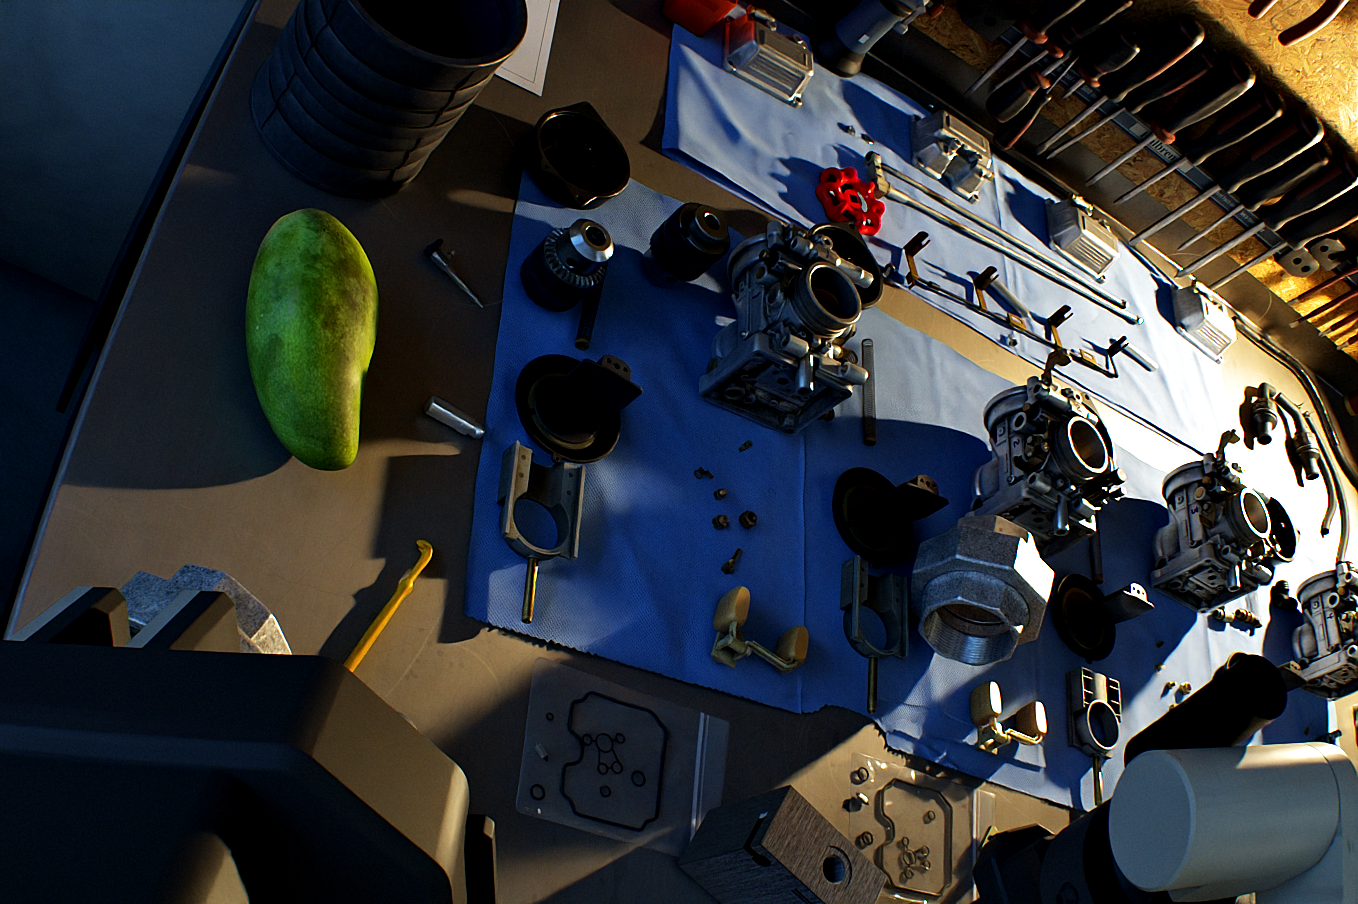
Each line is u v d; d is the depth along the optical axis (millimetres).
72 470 649
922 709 917
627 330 909
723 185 1030
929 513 932
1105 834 641
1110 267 1326
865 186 1105
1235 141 1194
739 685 836
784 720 846
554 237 846
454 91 762
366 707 154
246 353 737
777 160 1076
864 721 884
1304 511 1378
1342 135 1212
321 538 718
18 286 1617
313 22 735
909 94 1247
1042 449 965
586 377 800
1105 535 1126
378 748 149
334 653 694
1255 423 1366
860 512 950
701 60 1082
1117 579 1112
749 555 886
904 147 1196
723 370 895
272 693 147
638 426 878
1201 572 1115
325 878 139
